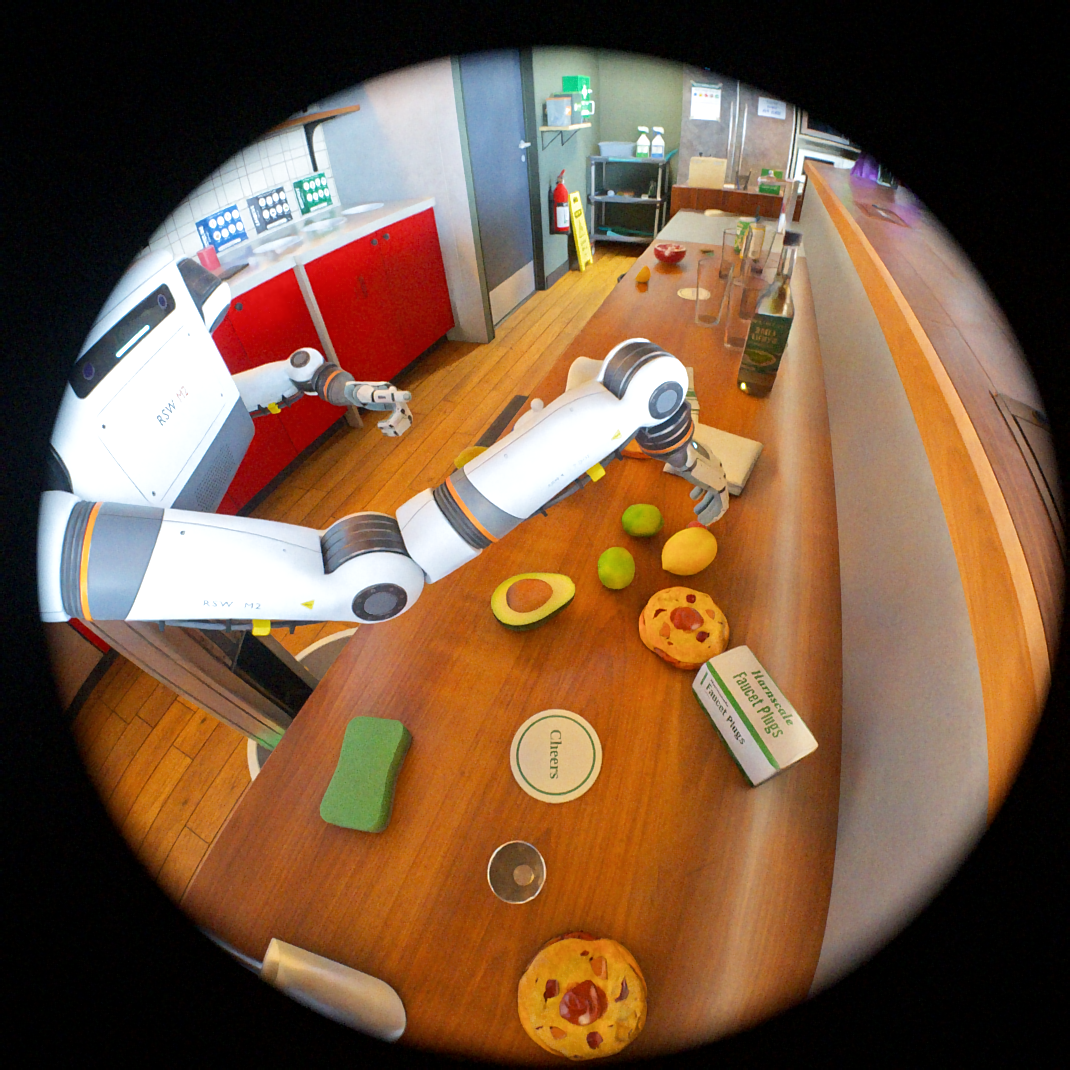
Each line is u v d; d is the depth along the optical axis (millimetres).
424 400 2435
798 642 520
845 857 354
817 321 1099
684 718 470
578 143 3237
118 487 338
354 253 1905
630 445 746
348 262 1891
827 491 685
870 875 305
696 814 409
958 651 291
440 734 471
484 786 435
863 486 567
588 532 651
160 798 1130
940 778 267
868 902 290
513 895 317
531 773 439
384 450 2152
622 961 321
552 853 394
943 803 253
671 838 397
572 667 515
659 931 348
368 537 385
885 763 346
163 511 308
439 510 392
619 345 395
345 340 2023
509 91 2298
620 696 490
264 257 1677
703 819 405
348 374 736
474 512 389
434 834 407
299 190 2126
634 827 405
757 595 566
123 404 340
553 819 413
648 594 575
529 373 2570
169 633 597
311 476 2054
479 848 399
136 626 548
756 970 319
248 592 330
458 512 392
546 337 2877
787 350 999
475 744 463
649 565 606
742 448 727
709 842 392
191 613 318
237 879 376
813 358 973
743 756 413
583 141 3311
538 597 515
